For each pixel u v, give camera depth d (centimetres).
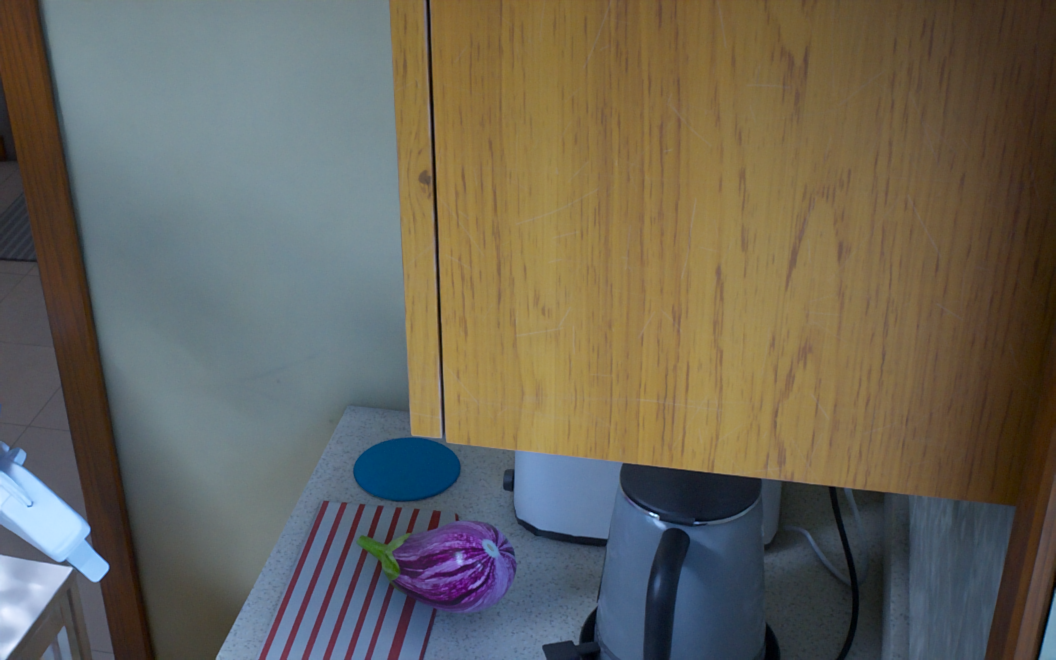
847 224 72.1
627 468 135.2
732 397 78.8
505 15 71.4
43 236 184.3
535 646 149.3
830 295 74.3
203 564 208.1
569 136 73.7
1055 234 69.6
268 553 203.7
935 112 68.2
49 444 347.0
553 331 79.7
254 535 202.7
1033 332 72.4
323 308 180.3
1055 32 65.0
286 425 191.2
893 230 71.6
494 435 84.3
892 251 72.2
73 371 194.3
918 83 67.7
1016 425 75.2
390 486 171.6
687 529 130.0
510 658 148.1
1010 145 68.0
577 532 160.1
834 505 143.4
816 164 71.0
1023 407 74.6
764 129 70.8
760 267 74.5
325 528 166.1
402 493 170.4
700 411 79.8
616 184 74.3
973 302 72.4
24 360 378.1
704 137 71.8
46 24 170.4
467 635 151.2
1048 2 64.4
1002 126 67.7
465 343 81.6
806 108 69.7
